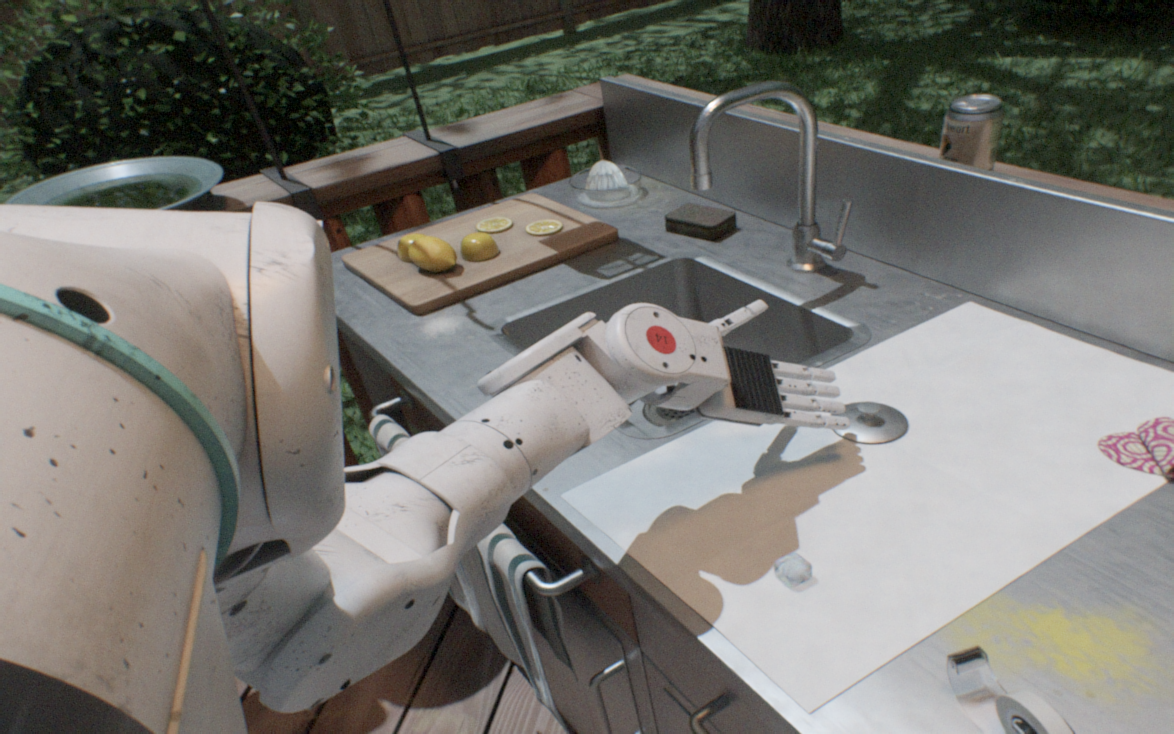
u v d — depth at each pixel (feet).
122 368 0.451
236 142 16.739
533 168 5.875
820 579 2.611
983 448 3.022
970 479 2.899
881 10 26.006
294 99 17.455
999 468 2.929
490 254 4.528
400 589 1.490
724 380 2.442
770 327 4.186
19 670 0.283
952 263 3.872
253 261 0.712
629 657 3.374
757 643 2.445
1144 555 2.590
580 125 5.626
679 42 25.800
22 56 16.695
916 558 2.640
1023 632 2.410
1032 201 3.427
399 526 1.740
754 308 3.015
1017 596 2.507
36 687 0.284
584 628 3.682
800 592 2.579
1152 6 22.274
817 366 3.530
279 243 0.733
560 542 3.362
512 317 4.129
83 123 16.053
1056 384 3.277
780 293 4.049
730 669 2.401
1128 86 18.539
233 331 0.676
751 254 4.417
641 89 5.056
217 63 16.498
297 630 1.390
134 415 0.436
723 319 2.873
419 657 5.930
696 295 4.567
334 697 5.754
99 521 0.370
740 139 4.573
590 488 3.053
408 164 5.141
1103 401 3.162
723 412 2.620
